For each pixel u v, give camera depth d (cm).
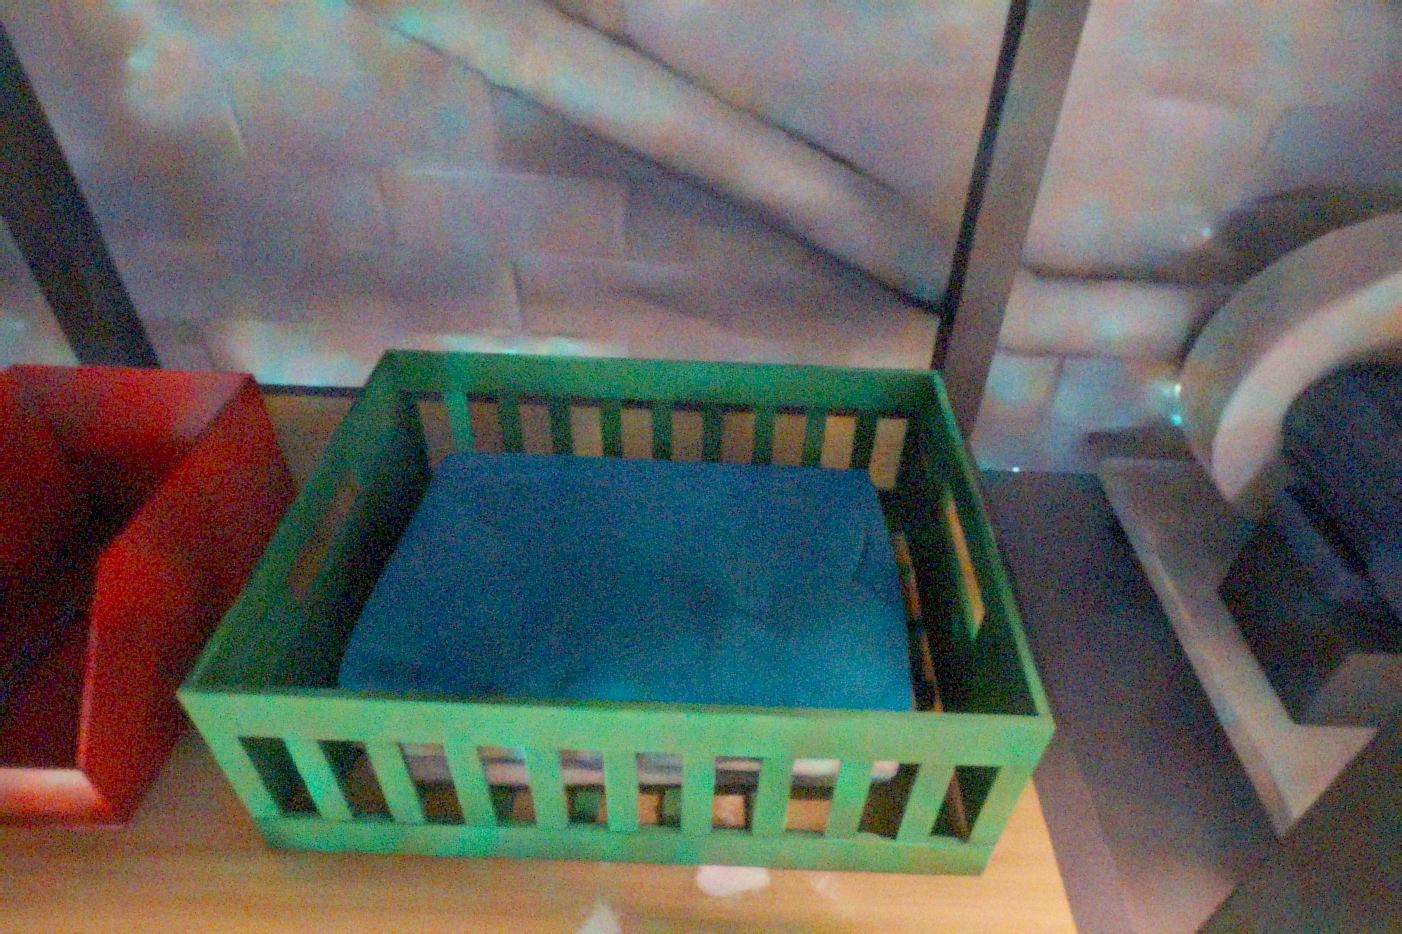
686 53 73.3
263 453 55.6
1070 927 41.6
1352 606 63.9
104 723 42.0
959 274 66.4
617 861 43.2
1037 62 55.5
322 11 72.1
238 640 38.6
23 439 54.9
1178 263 84.2
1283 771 62.9
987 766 41.5
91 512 61.0
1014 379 93.3
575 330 90.9
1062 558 90.1
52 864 42.6
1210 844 66.3
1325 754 64.1
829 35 72.1
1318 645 63.8
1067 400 94.8
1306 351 66.8
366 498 52.4
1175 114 75.4
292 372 95.2
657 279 86.9
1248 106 74.9
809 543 49.4
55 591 55.6
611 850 42.5
